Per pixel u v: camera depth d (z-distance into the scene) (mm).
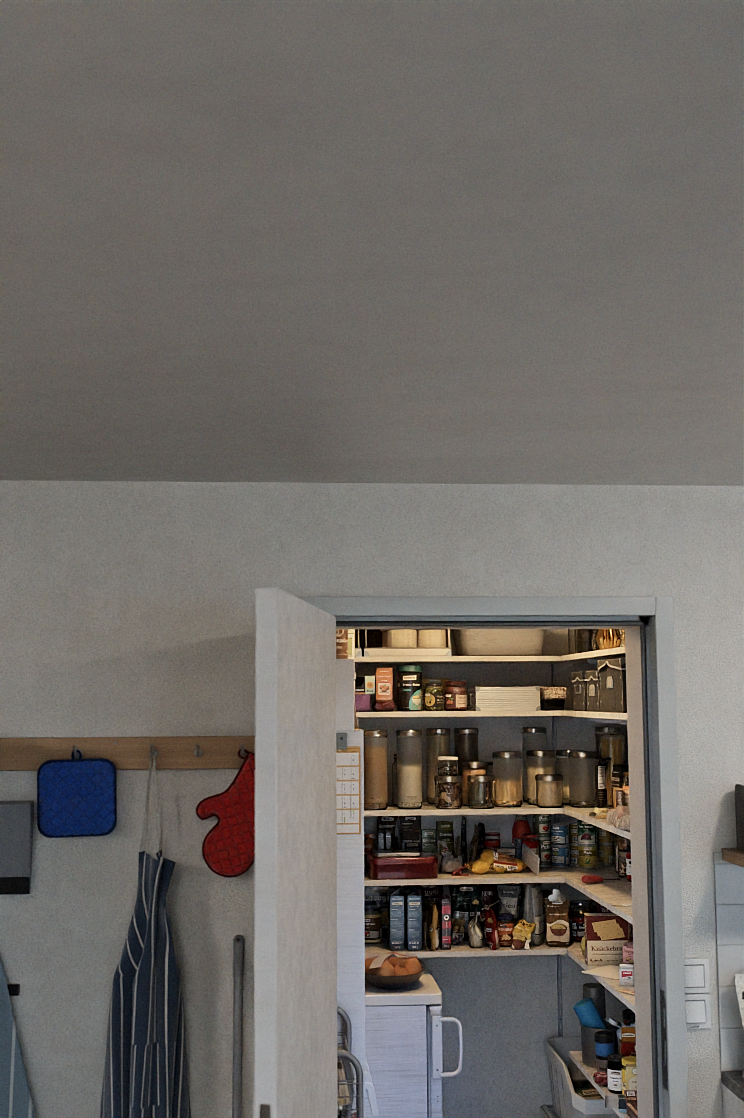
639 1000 3288
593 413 2483
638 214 1457
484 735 5074
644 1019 3244
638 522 3323
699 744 3273
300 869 2521
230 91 1156
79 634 3179
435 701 4714
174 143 1263
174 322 1866
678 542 3326
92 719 3159
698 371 2165
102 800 3092
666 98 1174
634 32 1057
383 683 4721
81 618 3183
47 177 1344
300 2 1008
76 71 1117
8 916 3093
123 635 3187
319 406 2410
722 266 1635
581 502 3317
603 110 1197
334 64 1107
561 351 2035
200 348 2005
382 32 1055
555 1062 4693
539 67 1115
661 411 2469
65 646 3173
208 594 3215
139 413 2460
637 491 3332
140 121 1215
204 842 3101
